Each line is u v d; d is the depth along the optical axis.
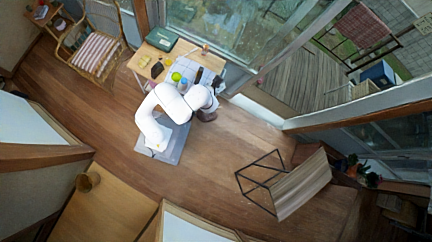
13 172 0.599
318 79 1.683
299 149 1.362
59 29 1.864
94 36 1.534
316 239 0.999
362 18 0.973
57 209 1.271
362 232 0.844
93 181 1.272
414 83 0.276
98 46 1.484
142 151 1.531
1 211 0.544
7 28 1.537
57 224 1.271
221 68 1.038
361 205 1.005
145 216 1.323
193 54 1.080
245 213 1.267
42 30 2.074
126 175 1.471
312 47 1.848
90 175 1.302
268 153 1.453
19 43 1.813
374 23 0.884
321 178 0.776
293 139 1.476
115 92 1.756
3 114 0.857
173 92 0.570
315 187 0.761
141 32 1.417
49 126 1.343
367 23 0.956
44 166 0.831
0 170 0.500
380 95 0.481
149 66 1.064
